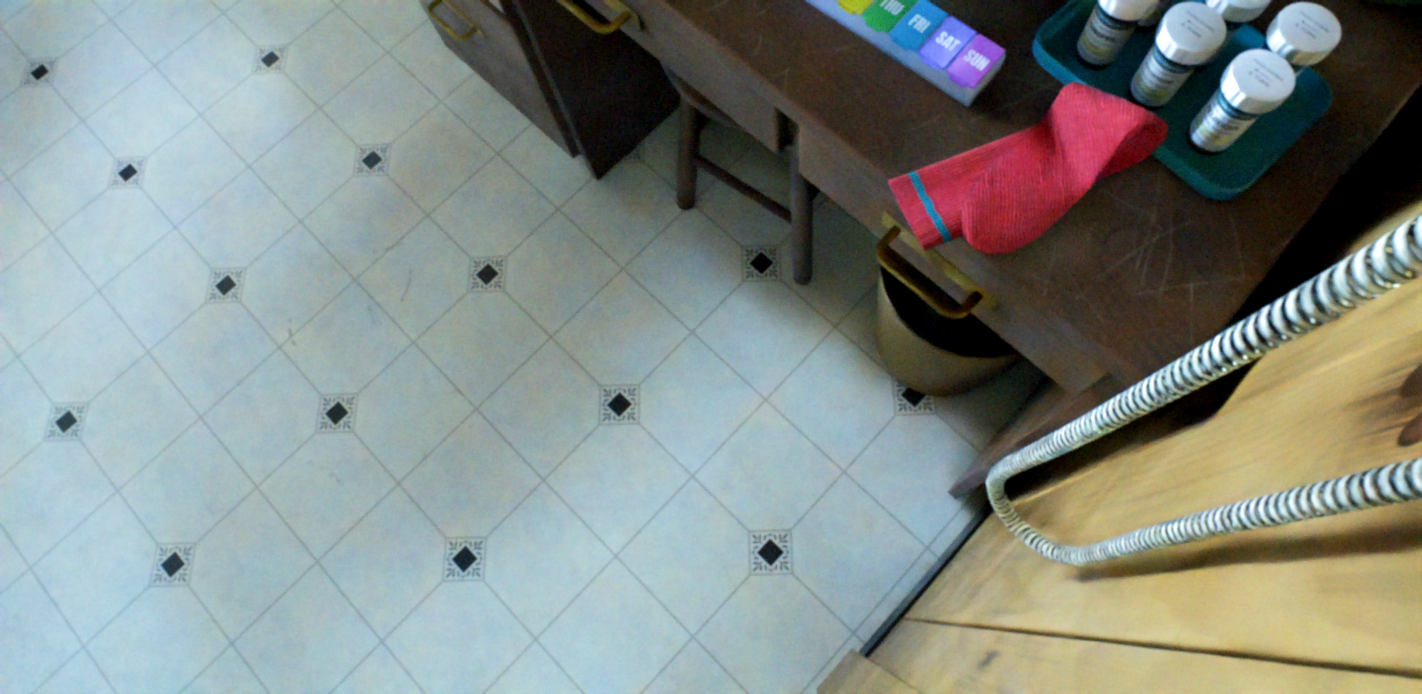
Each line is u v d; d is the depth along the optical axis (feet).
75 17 5.486
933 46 2.021
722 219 4.749
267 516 4.333
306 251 4.825
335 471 4.392
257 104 5.180
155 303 4.769
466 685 4.015
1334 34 1.762
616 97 4.424
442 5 4.224
